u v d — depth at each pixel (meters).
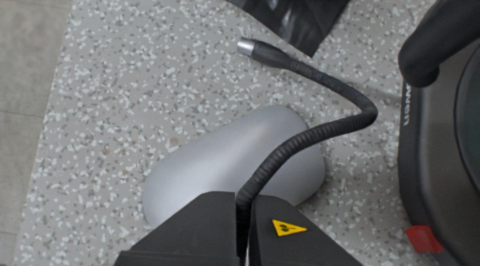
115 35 0.291
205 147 0.258
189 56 0.289
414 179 0.241
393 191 0.276
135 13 0.293
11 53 1.239
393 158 0.279
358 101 0.249
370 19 0.293
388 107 0.284
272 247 0.156
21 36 1.246
